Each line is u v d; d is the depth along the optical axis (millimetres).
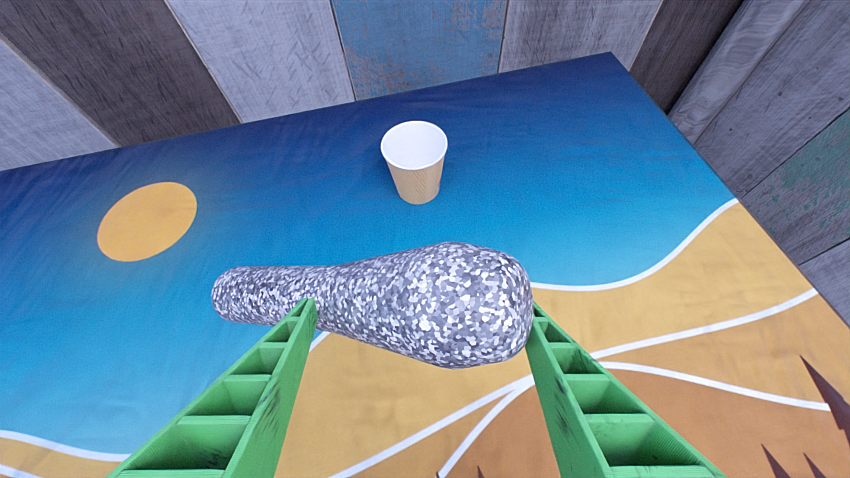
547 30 723
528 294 108
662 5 737
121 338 457
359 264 129
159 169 605
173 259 513
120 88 632
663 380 400
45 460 391
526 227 510
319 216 538
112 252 524
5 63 560
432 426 388
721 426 375
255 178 584
